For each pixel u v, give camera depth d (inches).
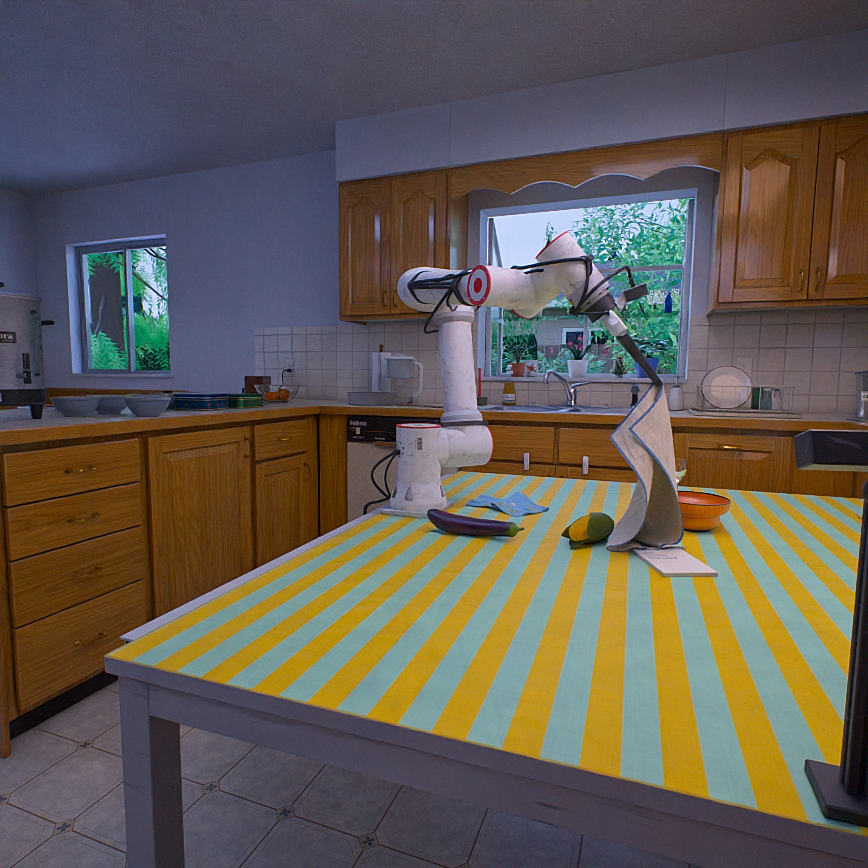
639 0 80.47
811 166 90.60
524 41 90.53
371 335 135.04
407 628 30.86
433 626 31.14
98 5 82.78
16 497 60.04
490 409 112.23
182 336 156.20
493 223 129.35
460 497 64.90
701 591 36.72
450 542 47.09
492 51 93.39
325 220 137.02
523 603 34.46
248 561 96.18
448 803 55.31
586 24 86.03
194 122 120.73
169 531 80.09
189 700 26.39
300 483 109.91
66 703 70.21
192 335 154.91
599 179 113.93
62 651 65.66
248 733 25.36
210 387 154.31
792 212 92.36
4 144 133.36
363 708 23.36
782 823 17.79
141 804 28.13
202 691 25.54
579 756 20.53
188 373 156.63
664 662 27.43
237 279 147.86
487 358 132.17
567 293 43.57
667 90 96.65
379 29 87.80
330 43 91.62
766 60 91.18
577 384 113.50
